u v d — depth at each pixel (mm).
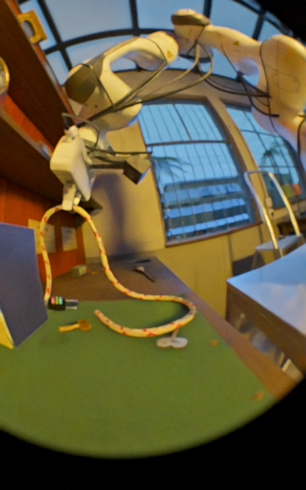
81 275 598
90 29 759
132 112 255
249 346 58
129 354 112
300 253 140
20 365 69
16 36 123
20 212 472
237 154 1145
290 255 168
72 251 880
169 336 134
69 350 119
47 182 506
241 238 942
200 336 114
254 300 119
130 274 548
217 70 1265
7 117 196
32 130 565
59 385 56
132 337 147
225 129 1207
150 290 336
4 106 222
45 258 297
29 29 170
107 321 187
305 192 911
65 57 1086
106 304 276
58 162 197
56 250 691
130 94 220
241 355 53
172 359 89
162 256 1015
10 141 253
